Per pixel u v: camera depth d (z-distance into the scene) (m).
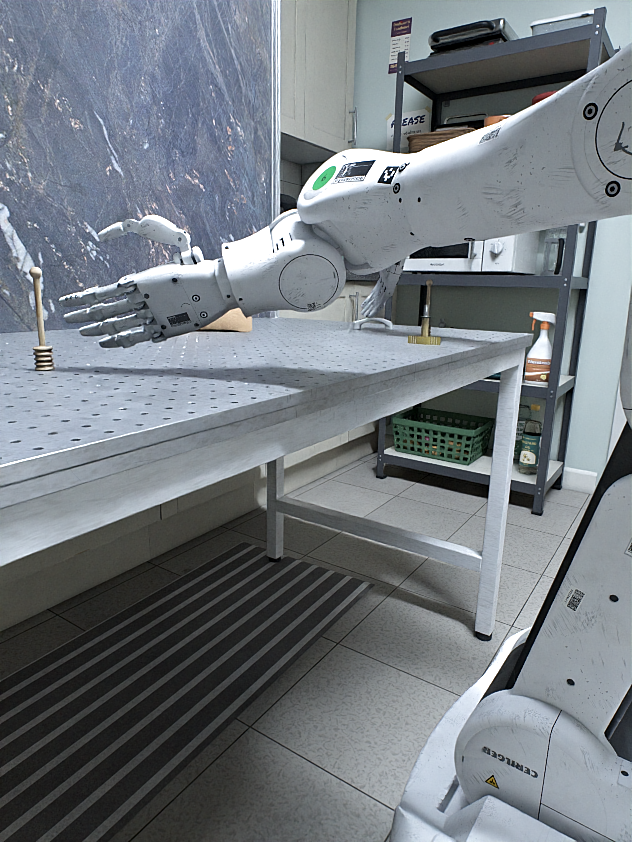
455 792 0.643
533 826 0.521
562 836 0.512
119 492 0.394
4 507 0.318
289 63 2.287
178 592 1.591
